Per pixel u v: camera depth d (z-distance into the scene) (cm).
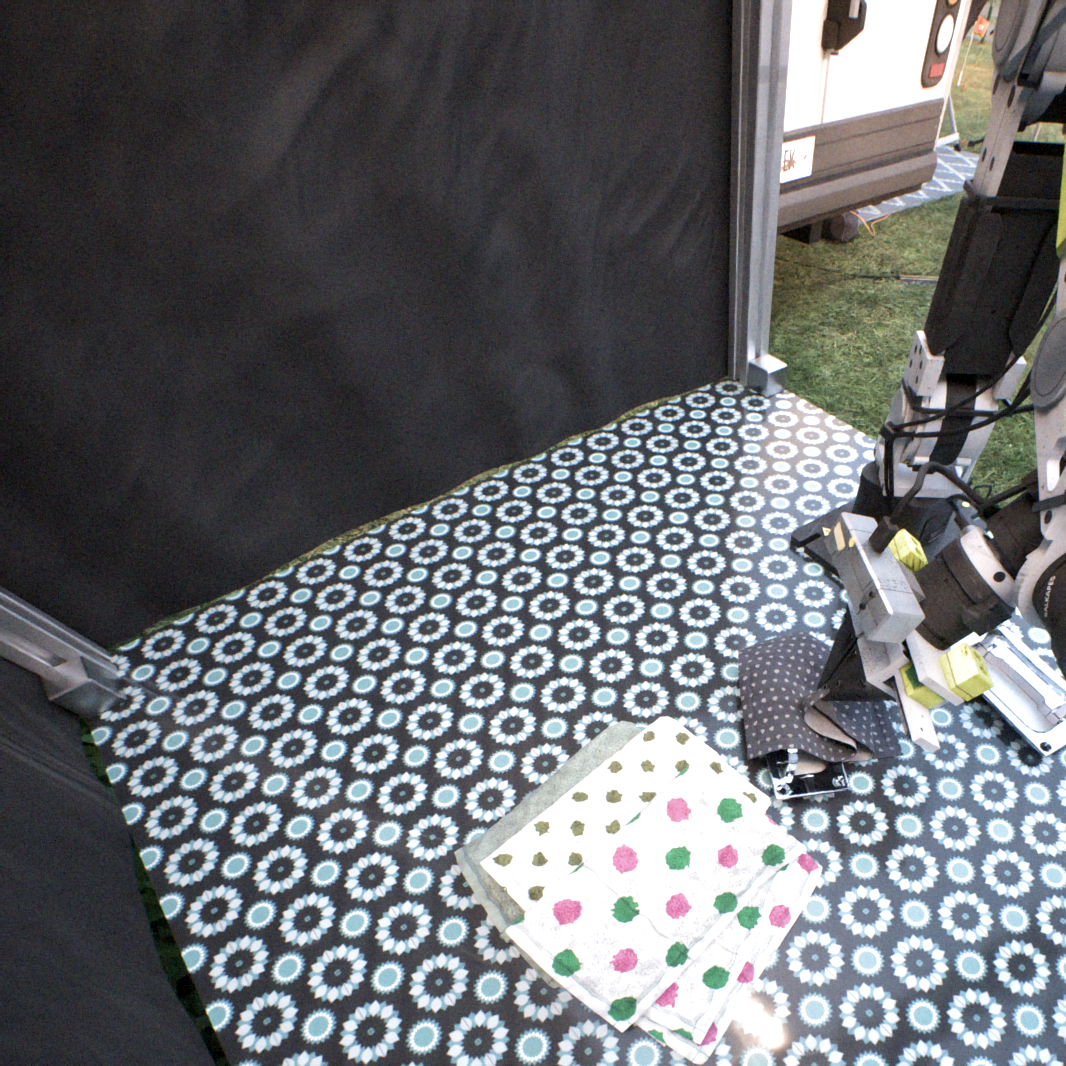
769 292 65.8
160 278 37.7
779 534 60.2
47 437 39.0
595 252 54.8
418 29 36.4
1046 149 31.9
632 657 51.7
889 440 47.0
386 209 42.6
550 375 61.1
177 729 47.2
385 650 51.7
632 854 35.8
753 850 38.9
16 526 41.7
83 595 47.4
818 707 45.1
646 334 65.1
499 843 40.3
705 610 54.7
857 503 56.8
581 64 43.6
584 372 62.8
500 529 60.0
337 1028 36.3
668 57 46.0
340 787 44.9
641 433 69.0
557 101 44.0
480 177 44.6
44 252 33.6
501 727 47.9
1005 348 39.6
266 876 41.2
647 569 57.3
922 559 37.3
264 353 44.3
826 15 170.4
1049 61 26.1
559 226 50.5
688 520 61.1
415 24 36.2
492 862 36.6
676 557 58.2
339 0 33.6
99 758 97.7
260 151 36.0
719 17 46.2
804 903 40.5
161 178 34.5
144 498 45.2
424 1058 35.6
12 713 41.4
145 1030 32.5
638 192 53.1
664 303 63.0
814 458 67.1
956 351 39.9
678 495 63.2
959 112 457.2
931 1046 36.6
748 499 63.0
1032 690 49.5
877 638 30.7
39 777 38.1
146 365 40.2
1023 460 207.0
